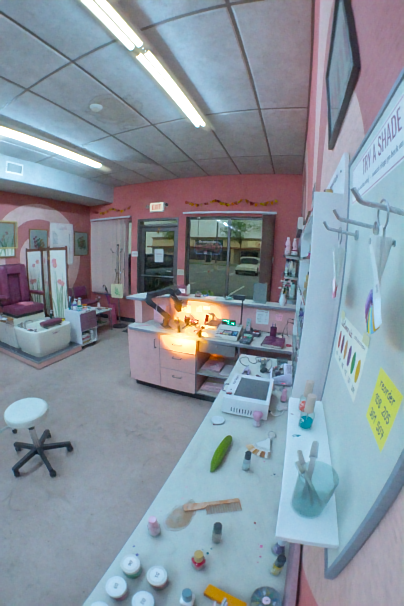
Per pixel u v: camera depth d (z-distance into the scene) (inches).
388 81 9.10
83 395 96.61
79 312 139.64
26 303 131.54
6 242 134.21
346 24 12.18
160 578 13.81
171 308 116.04
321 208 22.20
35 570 28.51
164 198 180.11
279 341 89.24
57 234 175.18
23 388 93.92
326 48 25.74
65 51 41.94
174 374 100.47
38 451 56.48
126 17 33.78
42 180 126.64
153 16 35.23
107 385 107.20
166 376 102.06
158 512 21.90
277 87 61.97
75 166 134.13
